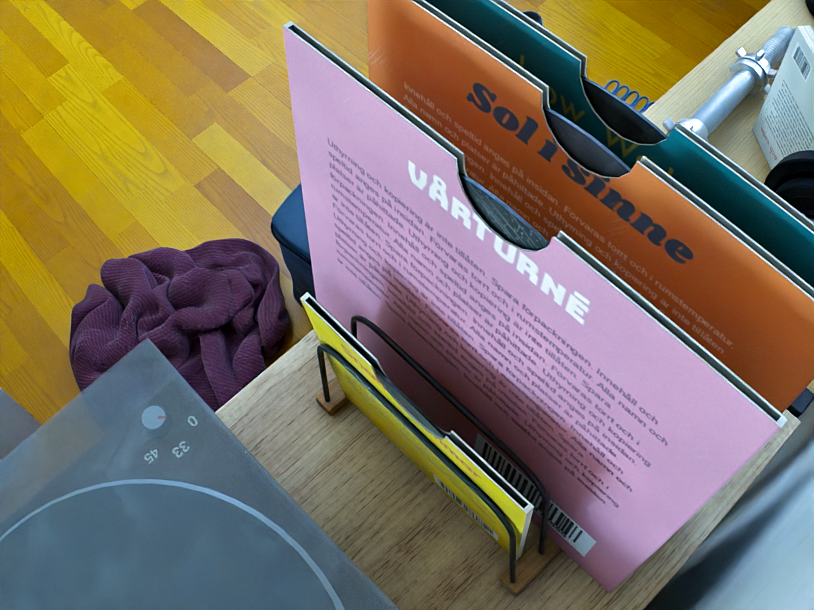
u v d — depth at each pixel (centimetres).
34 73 191.5
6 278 165.2
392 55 50.6
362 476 67.0
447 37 45.5
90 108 185.4
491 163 50.0
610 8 196.1
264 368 151.7
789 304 38.2
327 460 67.6
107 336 152.1
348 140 47.8
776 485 86.1
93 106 185.7
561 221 48.3
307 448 68.1
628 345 39.2
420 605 62.2
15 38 197.6
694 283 42.7
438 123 51.6
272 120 181.8
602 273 38.2
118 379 147.5
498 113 46.4
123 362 149.6
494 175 50.5
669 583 107.8
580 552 60.2
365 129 45.5
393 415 56.7
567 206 47.0
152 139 180.5
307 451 68.0
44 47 195.5
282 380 70.9
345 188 52.0
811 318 37.5
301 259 140.8
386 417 59.8
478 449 62.7
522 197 49.8
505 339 48.4
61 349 157.6
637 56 188.7
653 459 43.9
